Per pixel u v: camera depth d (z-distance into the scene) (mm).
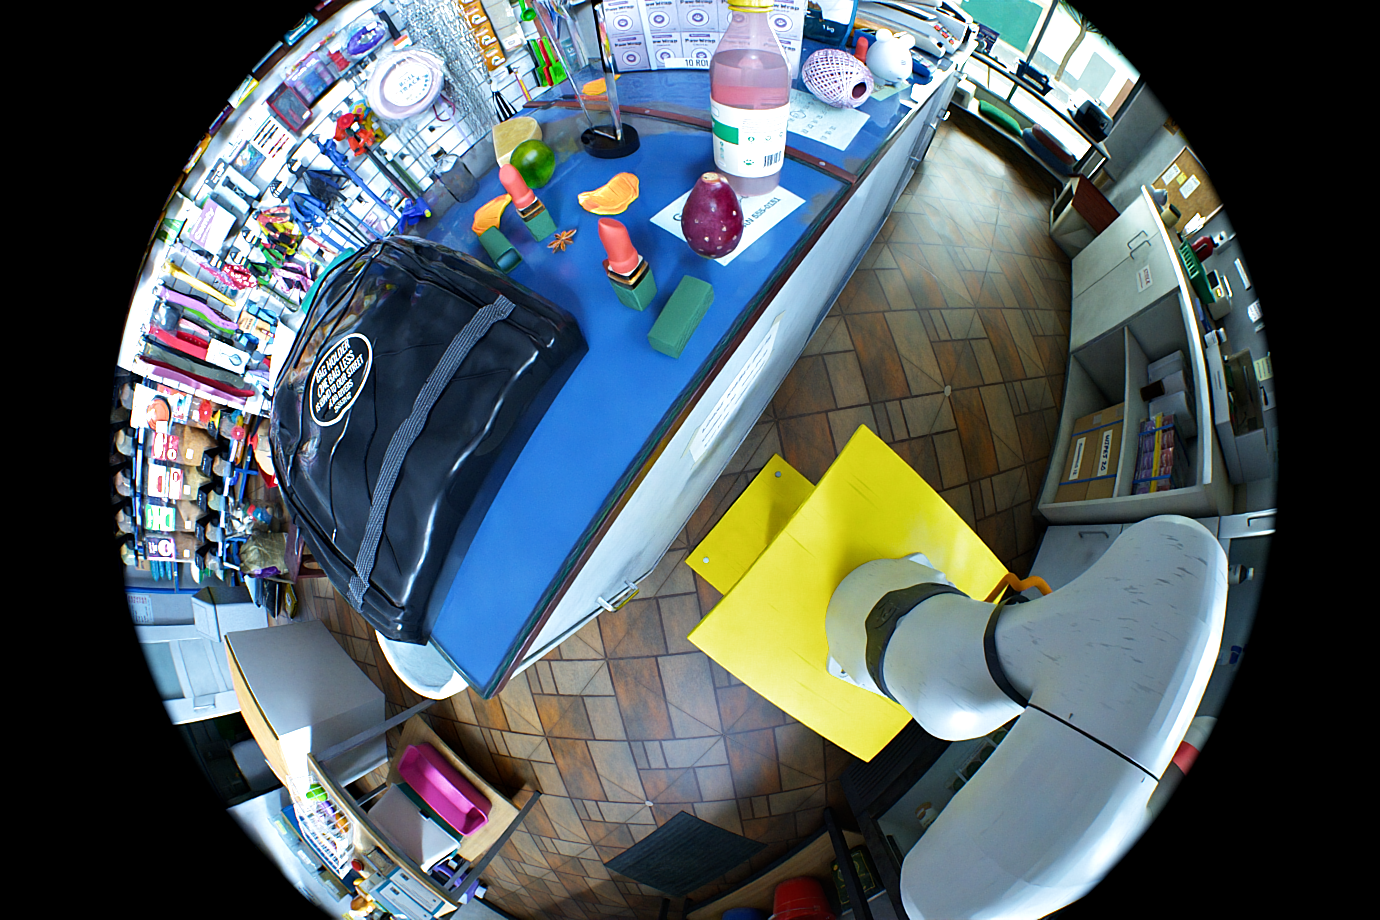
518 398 253
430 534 233
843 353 1210
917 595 261
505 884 880
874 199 673
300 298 728
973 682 149
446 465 230
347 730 821
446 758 916
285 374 200
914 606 253
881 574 352
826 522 405
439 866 713
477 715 1105
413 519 227
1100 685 57
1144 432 545
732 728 1039
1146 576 60
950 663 166
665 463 372
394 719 844
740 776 998
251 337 560
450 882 566
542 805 1012
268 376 712
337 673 1009
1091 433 844
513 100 983
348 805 343
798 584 397
